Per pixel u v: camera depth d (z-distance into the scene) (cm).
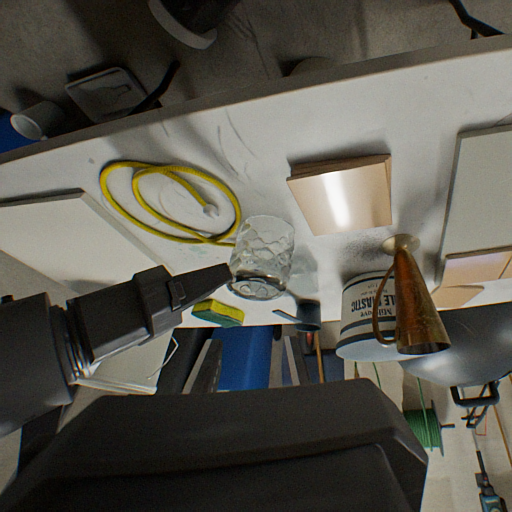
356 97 22.2
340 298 52.2
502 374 60.8
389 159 26.1
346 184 26.6
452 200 29.7
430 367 62.1
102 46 83.9
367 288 41.7
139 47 84.8
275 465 5.5
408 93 21.9
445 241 35.7
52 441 5.6
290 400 7.5
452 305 54.4
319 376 213.9
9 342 12.8
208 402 7.0
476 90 21.7
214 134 24.7
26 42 81.2
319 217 30.3
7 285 165.6
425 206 32.2
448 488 161.4
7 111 99.7
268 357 242.5
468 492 156.9
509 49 19.3
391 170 27.2
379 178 26.0
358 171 25.4
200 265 42.8
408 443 6.7
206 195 30.7
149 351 50.5
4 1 71.8
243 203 31.7
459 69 20.4
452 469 169.3
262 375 222.1
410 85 21.4
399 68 20.6
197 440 5.7
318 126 24.2
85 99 95.9
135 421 6.0
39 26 78.0
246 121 23.8
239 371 201.1
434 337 25.7
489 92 21.8
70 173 28.2
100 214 31.9
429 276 45.8
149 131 24.4
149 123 23.9
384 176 25.8
